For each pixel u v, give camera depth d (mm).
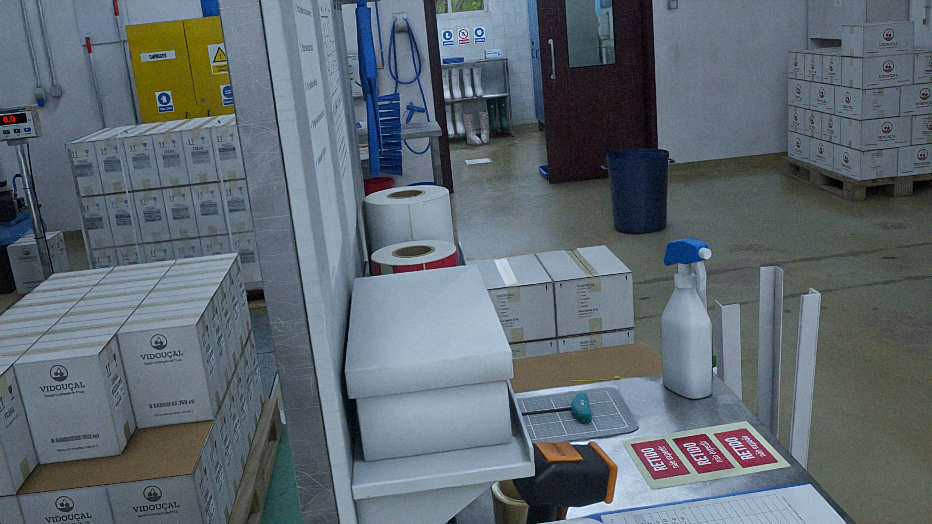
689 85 7594
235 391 2956
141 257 5035
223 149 4919
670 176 7707
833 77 6446
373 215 1043
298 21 606
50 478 2343
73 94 7080
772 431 1879
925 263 4801
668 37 7464
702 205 6569
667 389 1528
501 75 11063
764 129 7770
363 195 1375
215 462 2562
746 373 3656
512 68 11054
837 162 6539
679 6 7403
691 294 1456
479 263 3451
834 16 7065
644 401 1491
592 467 939
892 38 5996
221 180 4942
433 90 7372
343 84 1147
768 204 6416
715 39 7510
